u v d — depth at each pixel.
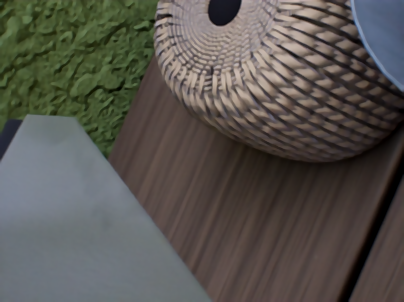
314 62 0.340
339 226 0.392
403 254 0.373
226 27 0.354
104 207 0.093
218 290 0.419
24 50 0.452
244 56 0.346
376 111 0.365
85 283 0.080
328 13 0.342
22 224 0.089
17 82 0.454
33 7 0.449
